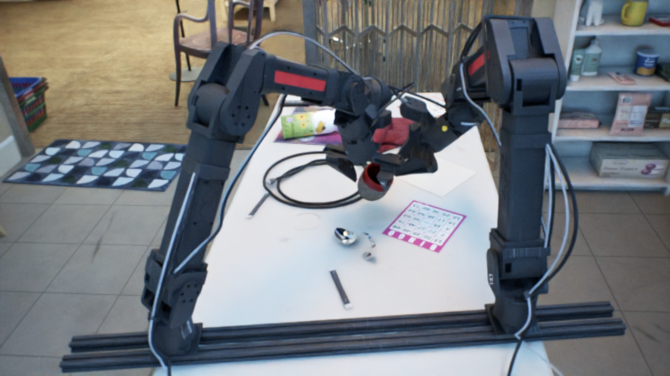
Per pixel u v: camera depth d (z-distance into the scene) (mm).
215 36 3072
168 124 3375
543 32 731
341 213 1166
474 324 873
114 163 2946
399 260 1026
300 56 4426
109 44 4903
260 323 899
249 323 900
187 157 755
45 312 1993
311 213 1170
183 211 734
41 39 5123
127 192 2698
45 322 1950
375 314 908
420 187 1243
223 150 752
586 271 2087
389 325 863
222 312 924
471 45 867
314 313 915
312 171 1325
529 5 2423
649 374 1673
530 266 791
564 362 1723
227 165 767
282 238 1097
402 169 1077
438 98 1685
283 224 1138
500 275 802
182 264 753
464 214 1148
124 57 4562
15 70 4370
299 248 1067
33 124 3376
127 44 4884
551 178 742
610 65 2473
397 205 1185
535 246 782
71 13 5974
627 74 2375
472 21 5151
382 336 839
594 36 2411
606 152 2542
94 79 4123
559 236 2279
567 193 2558
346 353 835
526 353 828
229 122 723
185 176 759
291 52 4524
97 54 4660
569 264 2125
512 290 811
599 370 1692
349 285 971
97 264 2222
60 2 6472
